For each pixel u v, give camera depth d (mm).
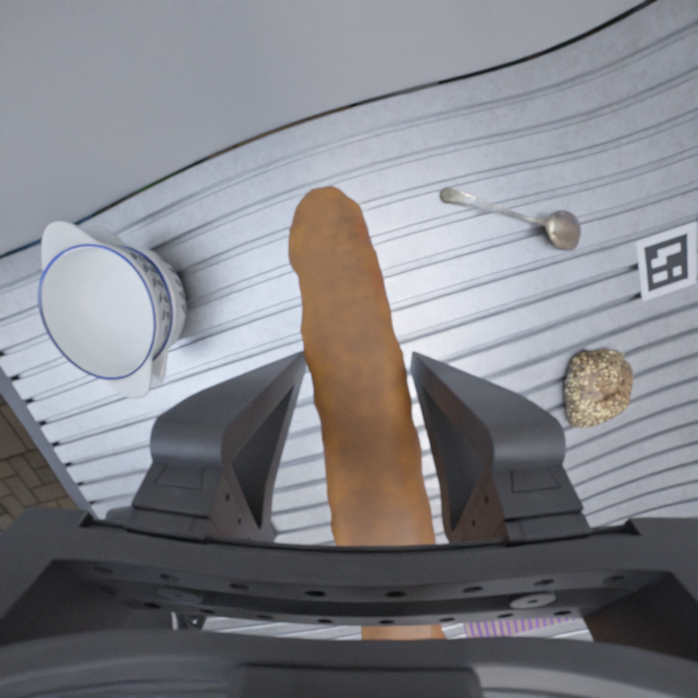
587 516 468
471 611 66
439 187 356
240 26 174
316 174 342
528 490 66
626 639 60
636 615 58
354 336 129
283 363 124
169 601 67
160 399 410
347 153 336
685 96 315
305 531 464
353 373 128
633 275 366
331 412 128
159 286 292
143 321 336
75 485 457
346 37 210
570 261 363
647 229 351
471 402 87
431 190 357
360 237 136
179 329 340
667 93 314
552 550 55
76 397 412
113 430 425
